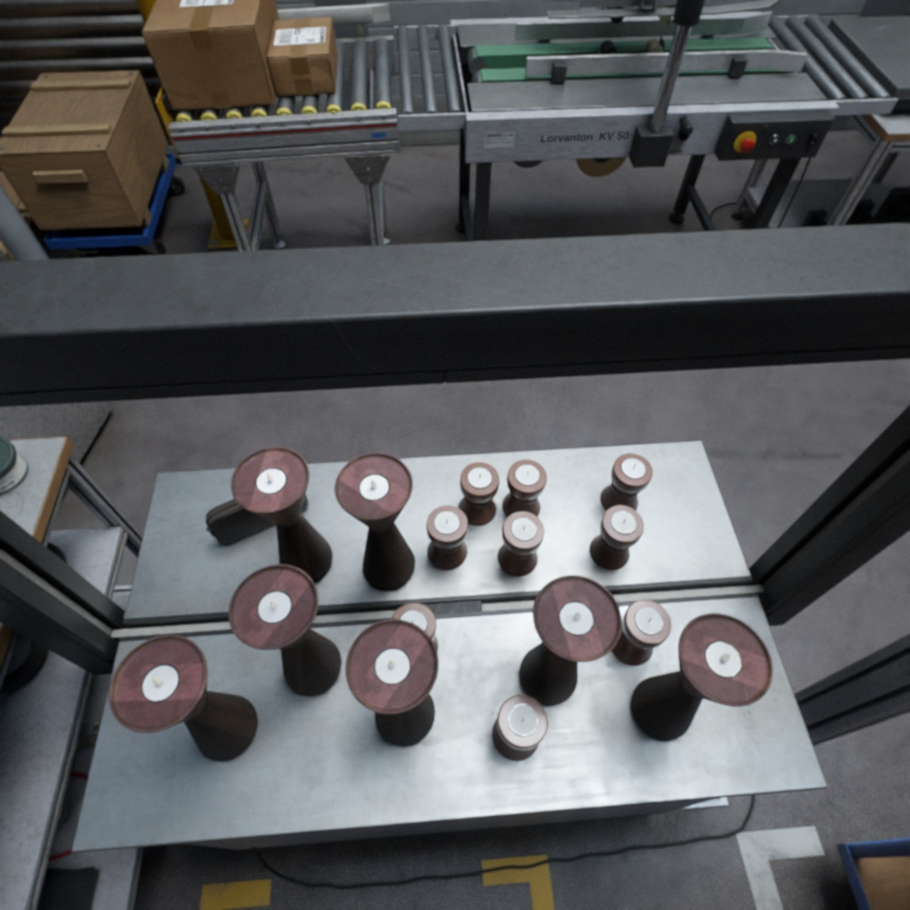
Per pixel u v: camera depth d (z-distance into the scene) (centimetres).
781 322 46.1
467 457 118.1
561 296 44.0
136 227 259.0
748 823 153.7
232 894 145.1
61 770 102.7
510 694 93.9
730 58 191.5
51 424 192.5
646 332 45.9
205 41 170.4
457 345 45.6
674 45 164.1
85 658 97.1
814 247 47.1
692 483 115.1
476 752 89.4
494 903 144.4
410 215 290.9
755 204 271.3
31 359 43.6
